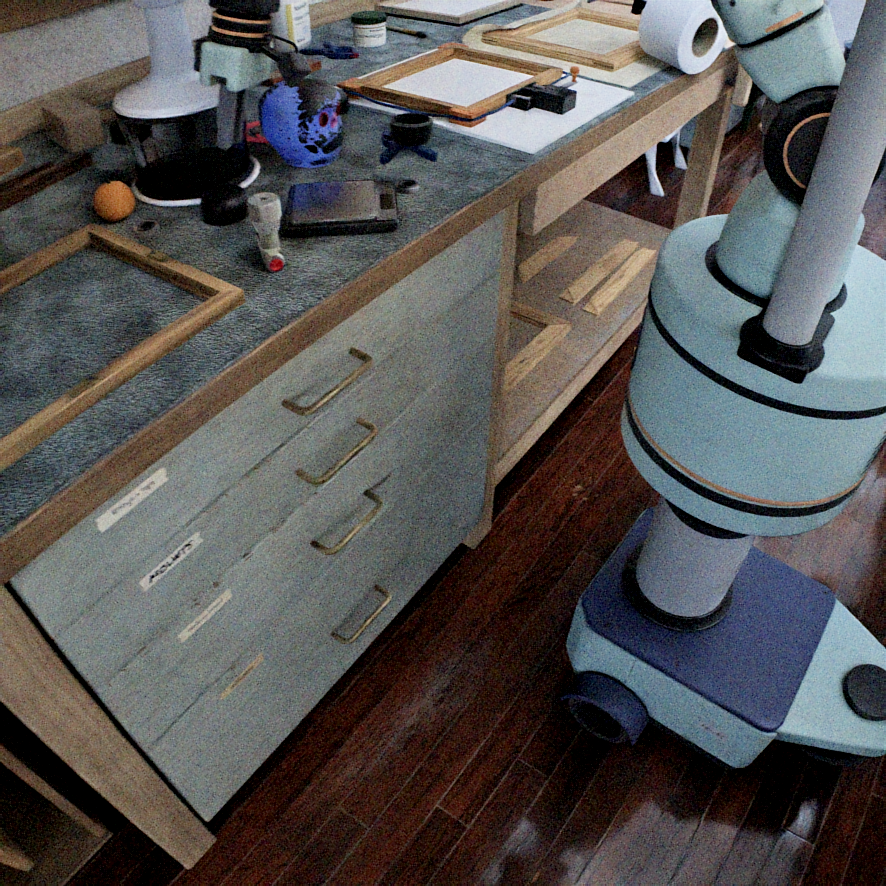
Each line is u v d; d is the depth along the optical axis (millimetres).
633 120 1192
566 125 1050
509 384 1594
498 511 1654
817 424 719
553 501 1675
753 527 849
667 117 1334
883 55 468
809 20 575
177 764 901
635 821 1175
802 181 657
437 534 1309
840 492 818
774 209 694
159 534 692
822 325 715
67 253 788
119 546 651
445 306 968
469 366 1112
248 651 935
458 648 1414
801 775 1219
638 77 1256
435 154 953
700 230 860
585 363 1679
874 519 1638
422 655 1403
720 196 2801
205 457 702
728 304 747
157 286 746
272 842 1148
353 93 1116
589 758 1257
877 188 2973
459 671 1380
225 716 955
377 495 1003
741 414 747
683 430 820
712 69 1436
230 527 786
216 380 651
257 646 947
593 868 1122
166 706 825
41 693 662
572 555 1570
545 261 1953
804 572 1534
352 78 1142
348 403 876
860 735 1030
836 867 1100
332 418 862
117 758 813
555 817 1184
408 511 1160
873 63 475
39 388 633
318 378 803
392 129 946
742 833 1152
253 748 1068
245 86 723
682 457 841
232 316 706
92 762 775
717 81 1507
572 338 1742
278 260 749
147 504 660
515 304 1806
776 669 1112
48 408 588
